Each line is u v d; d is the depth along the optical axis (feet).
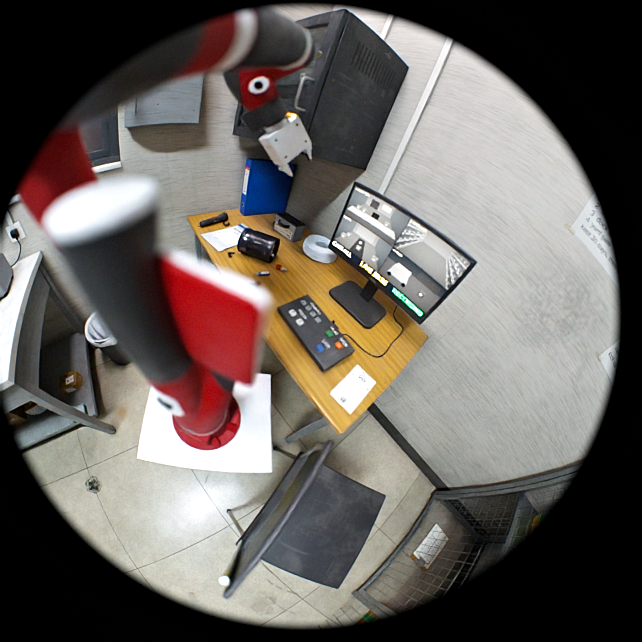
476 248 1.750
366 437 3.776
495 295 1.737
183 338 0.657
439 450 2.930
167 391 0.761
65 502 1.154
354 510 1.733
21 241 1.122
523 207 1.179
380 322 2.496
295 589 1.530
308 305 2.158
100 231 0.236
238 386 2.021
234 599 1.199
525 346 1.556
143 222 0.311
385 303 2.791
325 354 1.864
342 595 1.490
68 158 0.309
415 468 3.456
